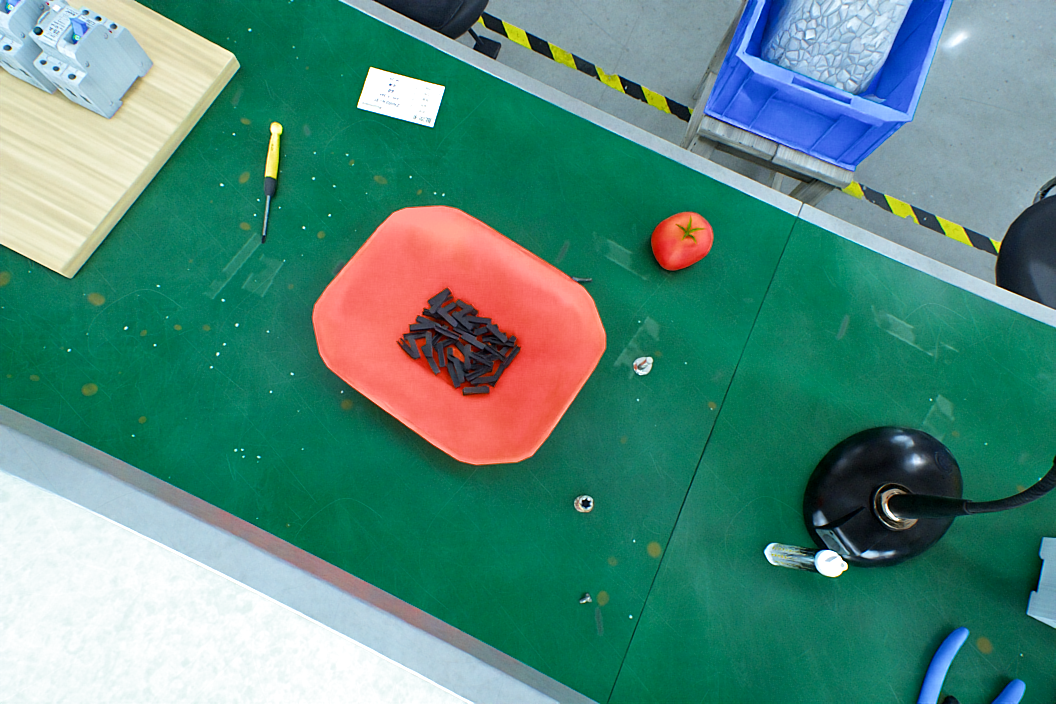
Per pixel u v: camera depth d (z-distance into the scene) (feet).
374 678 0.709
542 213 2.110
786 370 2.030
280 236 2.017
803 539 1.895
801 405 2.004
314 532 1.795
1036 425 2.044
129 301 1.927
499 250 1.852
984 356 2.093
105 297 1.924
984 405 2.049
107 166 1.970
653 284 2.073
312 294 1.976
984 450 2.010
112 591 0.713
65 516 0.729
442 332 1.901
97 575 0.716
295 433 1.862
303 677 0.704
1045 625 1.888
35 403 1.832
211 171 2.056
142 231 1.986
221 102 2.122
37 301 1.906
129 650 0.700
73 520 0.729
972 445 2.012
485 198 2.108
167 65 2.075
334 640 0.716
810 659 1.811
